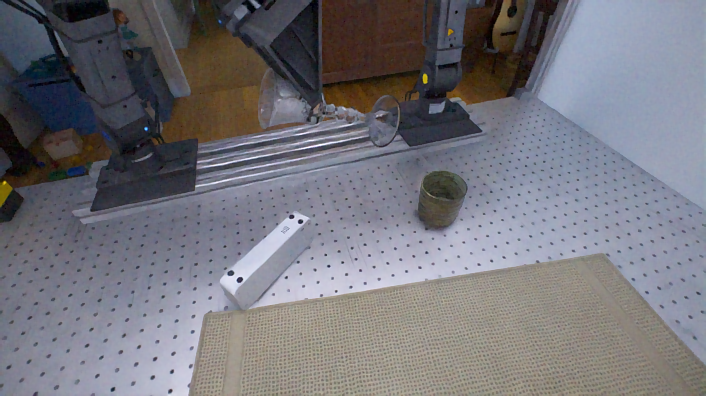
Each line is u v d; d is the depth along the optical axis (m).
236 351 0.458
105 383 0.435
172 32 3.556
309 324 0.483
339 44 2.504
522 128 0.843
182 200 0.667
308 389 0.421
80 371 0.446
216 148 0.744
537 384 0.419
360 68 2.697
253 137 0.775
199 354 0.456
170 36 3.577
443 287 0.521
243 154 0.731
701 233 0.589
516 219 0.623
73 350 0.467
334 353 0.453
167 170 0.666
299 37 0.281
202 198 0.679
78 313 0.507
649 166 0.703
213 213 0.653
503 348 0.452
